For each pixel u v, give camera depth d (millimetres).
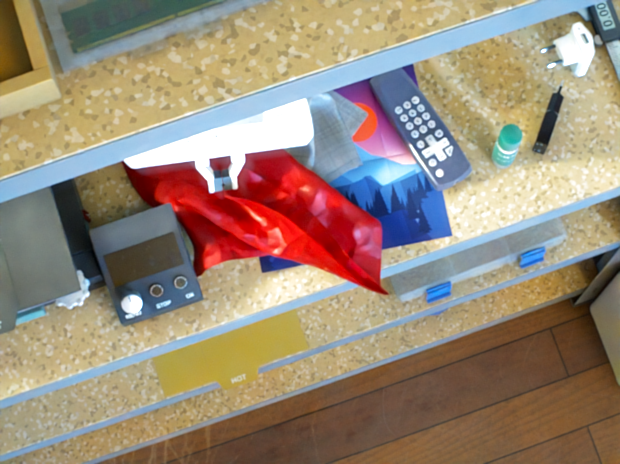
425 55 973
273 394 2191
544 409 2299
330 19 946
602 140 1615
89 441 2176
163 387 1893
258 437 2294
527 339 2328
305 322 1913
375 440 2291
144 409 1898
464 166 1586
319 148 1604
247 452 2289
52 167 931
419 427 2295
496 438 2288
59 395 1893
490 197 1599
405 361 2322
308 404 2307
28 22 911
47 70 903
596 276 2135
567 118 1622
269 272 1582
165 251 1519
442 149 1591
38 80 901
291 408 2305
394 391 2310
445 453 2284
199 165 1523
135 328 1568
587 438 2286
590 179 1603
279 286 1578
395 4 948
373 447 2288
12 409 1888
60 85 937
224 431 2297
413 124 1599
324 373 2198
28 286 1471
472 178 1605
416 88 1611
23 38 945
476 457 2281
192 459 2287
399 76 1613
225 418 2214
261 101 950
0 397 1550
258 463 2284
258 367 1900
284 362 1919
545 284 2228
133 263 1517
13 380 1555
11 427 1882
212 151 1508
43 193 1495
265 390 2193
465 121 1622
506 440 2287
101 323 1570
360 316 1914
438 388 2310
